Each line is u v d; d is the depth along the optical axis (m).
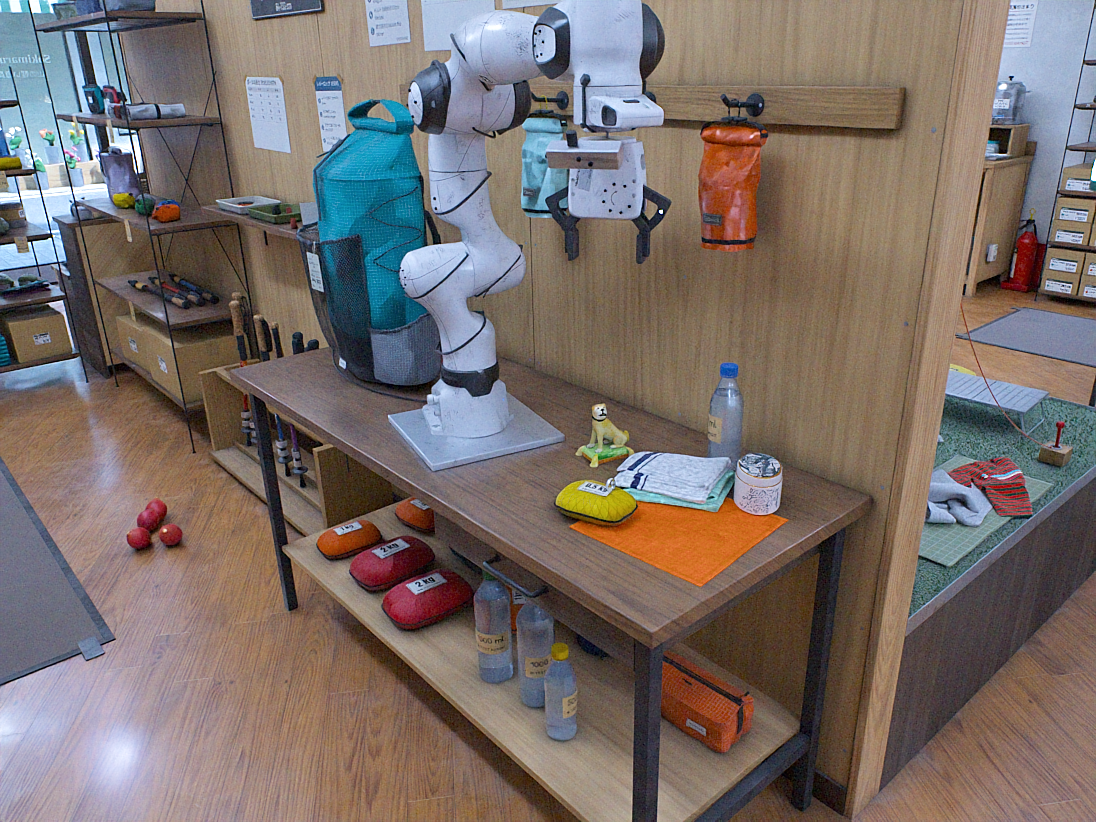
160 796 1.844
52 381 4.353
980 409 2.623
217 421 3.368
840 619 1.638
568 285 1.983
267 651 2.297
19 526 2.951
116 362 4.377
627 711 1.752
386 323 2.000
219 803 1.823
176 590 2.576
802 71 1.396
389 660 2.253
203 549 2.794
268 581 2.612
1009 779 1.843
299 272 3.100
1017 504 2.041
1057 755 1.904
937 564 1.832
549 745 1.669
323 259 1.937
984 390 2.532
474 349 1.682
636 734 1.301
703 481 1.483
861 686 1.643
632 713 1.746
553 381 2.080
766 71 1.446
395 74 2.292
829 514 1.447
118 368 4.525
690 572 1.288
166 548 2.804
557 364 2.094
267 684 2.174
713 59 1.519
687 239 1.675
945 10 1.206
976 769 1.871
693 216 1.648
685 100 1.565
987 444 2.392
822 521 1.425
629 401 1.930
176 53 3.438
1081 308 5.247
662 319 1.784
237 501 3.101
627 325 1.869
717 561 1.315
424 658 1.921
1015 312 5.176
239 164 3.253
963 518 1.963
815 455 1.580
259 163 3.112
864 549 1.553
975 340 4.681
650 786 1.328
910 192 1.313
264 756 1.946
